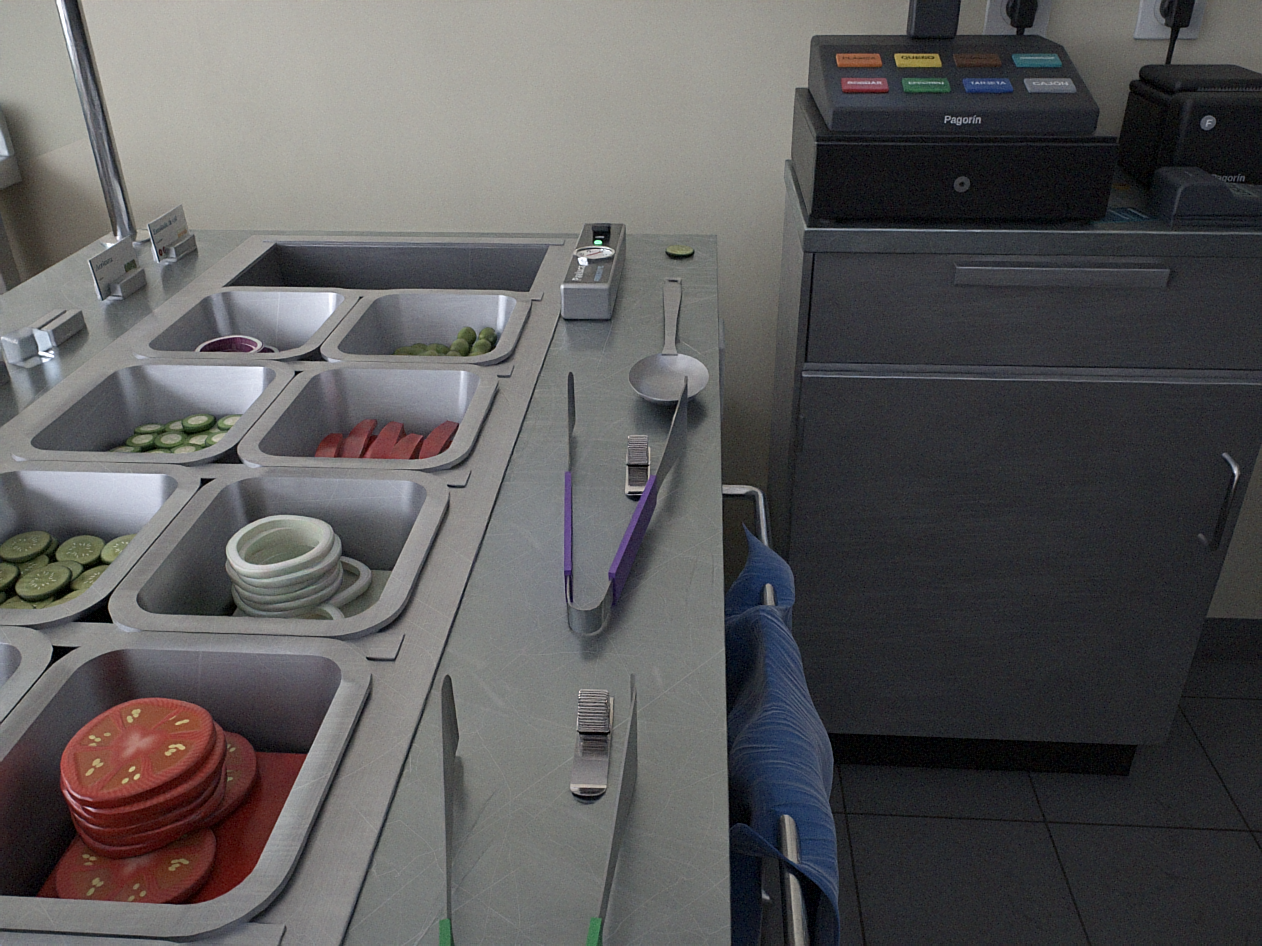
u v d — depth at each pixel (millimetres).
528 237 1182
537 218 1597
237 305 1010
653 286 1033
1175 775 1671
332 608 634
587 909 404
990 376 1298
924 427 1330
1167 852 1538
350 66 1507
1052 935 1419
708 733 487
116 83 1540
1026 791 1644
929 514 1392
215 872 471
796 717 603
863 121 1185
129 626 548
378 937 394
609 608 567
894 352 1301
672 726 492
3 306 1000
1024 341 1283
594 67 1485
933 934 1422
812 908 626
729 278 1623
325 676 529
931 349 1296
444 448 786
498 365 853
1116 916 1444
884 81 1216
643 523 622
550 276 1053
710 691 513
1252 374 1286
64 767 462
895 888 1487
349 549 702
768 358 1683
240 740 530
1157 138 1306
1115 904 1461
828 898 527
